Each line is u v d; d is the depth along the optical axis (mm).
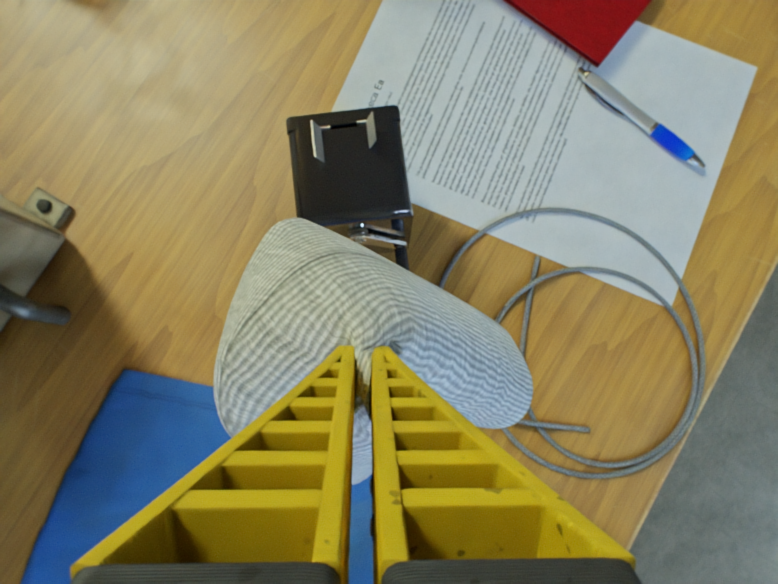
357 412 115
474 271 448
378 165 343
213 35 476
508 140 463
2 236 381
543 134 464
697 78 470
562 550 59
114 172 459
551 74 471
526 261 449
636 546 1191
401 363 110
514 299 440
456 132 464
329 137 346
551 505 60
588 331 442
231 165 460
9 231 384
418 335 133
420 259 449
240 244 451
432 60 472
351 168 343
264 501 60
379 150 345
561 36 459
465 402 179
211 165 460
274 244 163
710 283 447
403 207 341
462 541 62
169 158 461
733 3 480
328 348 127
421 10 479
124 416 430
